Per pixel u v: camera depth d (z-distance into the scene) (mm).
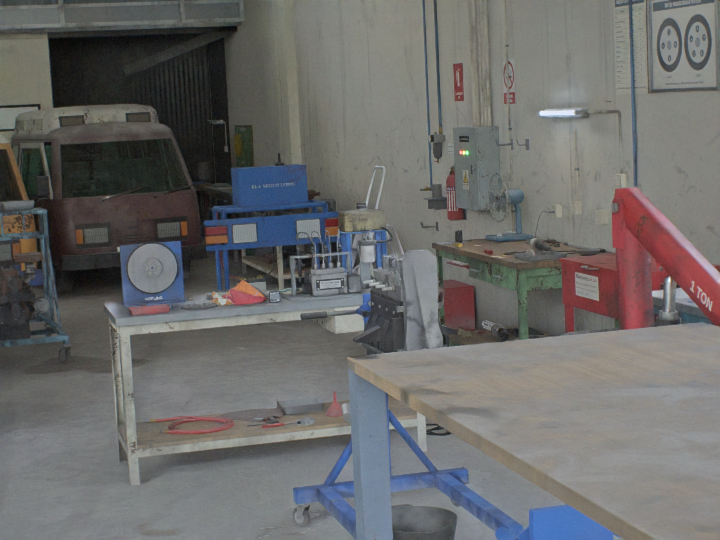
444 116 11790
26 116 16988
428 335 5601
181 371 10269
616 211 4491
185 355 10945
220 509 6637
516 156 10335
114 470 7474
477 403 1546
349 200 14888
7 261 13360
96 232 14726
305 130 16527
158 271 7496
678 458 1272
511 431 1407
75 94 21817
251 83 19308
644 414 1453
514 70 10232
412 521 6113
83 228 14714
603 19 8791
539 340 1927
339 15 14704
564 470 1251
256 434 7300
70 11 18796
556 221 9728
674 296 4298
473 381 1668
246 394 9314
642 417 1440
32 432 8491
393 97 13117
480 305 11307
